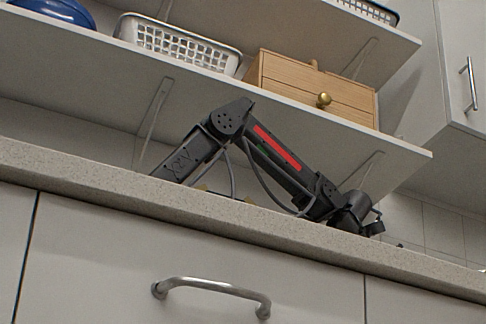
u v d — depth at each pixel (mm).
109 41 1203
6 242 665
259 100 1351
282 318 792
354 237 854
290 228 810
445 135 1591
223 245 787
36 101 1358
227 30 1625
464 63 1643
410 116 1709
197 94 1337
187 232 769
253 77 1424
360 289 863
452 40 1654
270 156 1248
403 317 882
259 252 807
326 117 1401
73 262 692
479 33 1728
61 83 1306
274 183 1611
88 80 1298
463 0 1749
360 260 848
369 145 1485
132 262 724
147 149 1473
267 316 779
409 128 1703
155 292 722
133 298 711
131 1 1537
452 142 1616
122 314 700
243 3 1541
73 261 693
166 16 1501
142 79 1296
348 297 849
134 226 740
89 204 722
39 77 1289
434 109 1612
